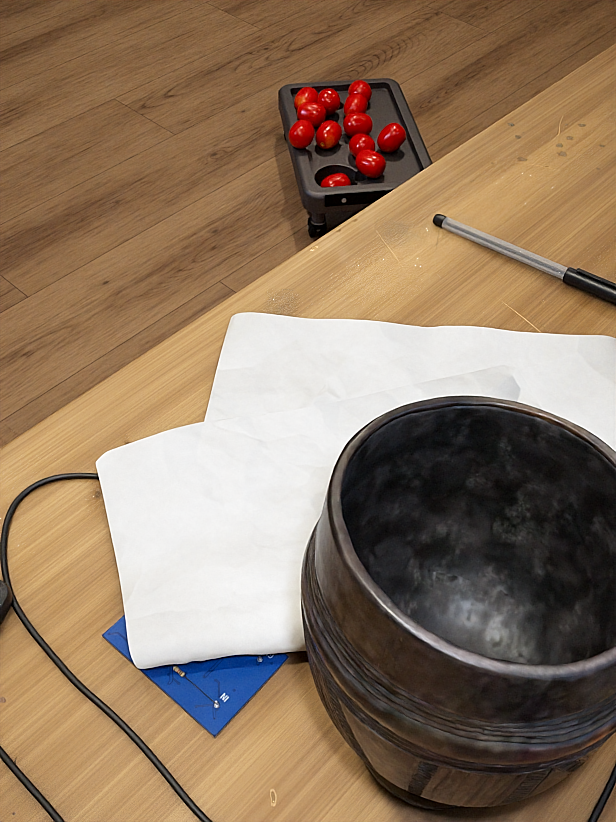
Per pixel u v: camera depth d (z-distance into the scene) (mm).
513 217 647
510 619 369
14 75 2223
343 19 2454
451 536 372
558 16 2491
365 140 1783
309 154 1837
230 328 560
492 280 601
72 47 2322
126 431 508
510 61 2319
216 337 560
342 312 577
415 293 591
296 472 474
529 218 647
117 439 504
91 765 385
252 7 2491
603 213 652
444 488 360
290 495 464
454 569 376
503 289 595
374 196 1733
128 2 2496
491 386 522
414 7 2510
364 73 2264
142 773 384
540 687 248
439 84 2235
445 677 252
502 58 2328
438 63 2305
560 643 355
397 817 374
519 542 365
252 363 542
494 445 339
